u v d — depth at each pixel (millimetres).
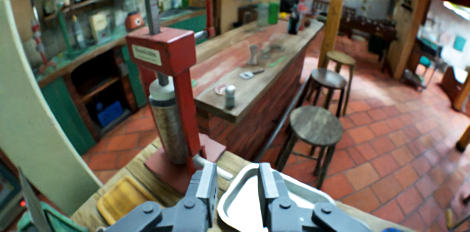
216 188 119
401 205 1203
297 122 1022
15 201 844
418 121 2082
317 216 71
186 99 407
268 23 1731
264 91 856
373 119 2102
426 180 1345
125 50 1664
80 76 1642
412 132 1910
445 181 1279
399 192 1306
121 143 1733
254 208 483
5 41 200
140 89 2014
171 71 336
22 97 283
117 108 2026
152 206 74
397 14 3290
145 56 355
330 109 2232
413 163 1536
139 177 539
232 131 1113
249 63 1011
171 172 550
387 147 1738
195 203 81
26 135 310
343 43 4406
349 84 1891
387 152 1685
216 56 1077
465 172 1290
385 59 3104
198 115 870
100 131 1759
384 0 4140
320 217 70
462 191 1115
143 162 584
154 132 1876
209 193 90
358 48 4243
